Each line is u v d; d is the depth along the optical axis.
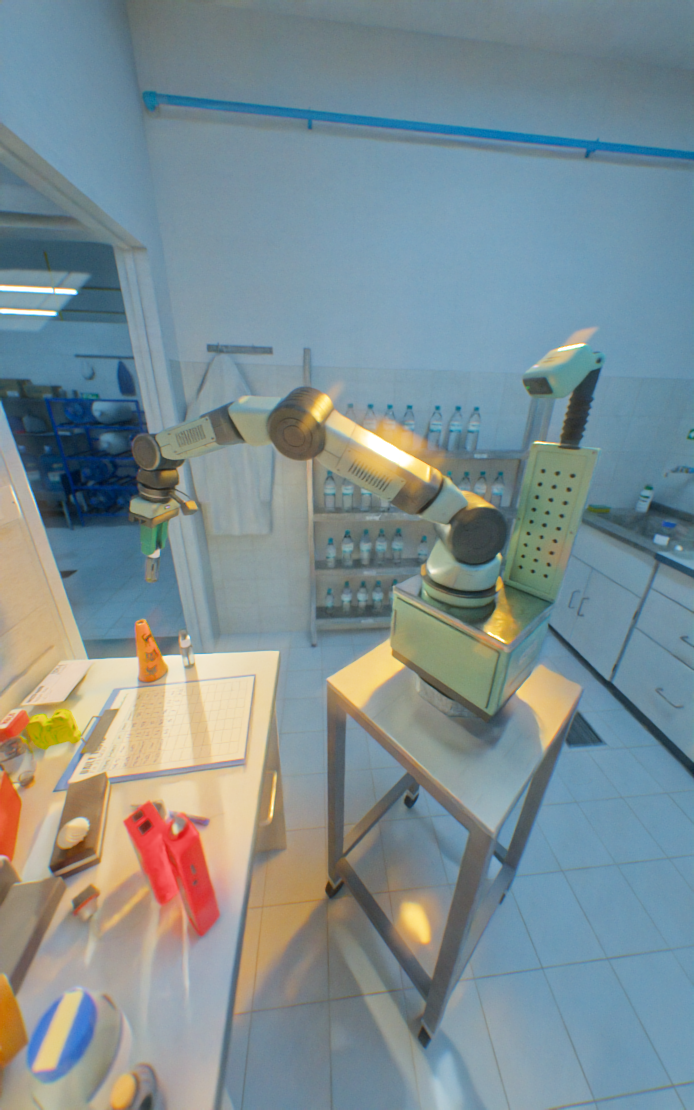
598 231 1.698
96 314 6.823
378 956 1.025
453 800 0.583
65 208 1.108
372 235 1.616
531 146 1.550
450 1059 0.868
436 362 1.851
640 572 1.738
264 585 2.258
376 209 1.581
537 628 0.654
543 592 0.702
